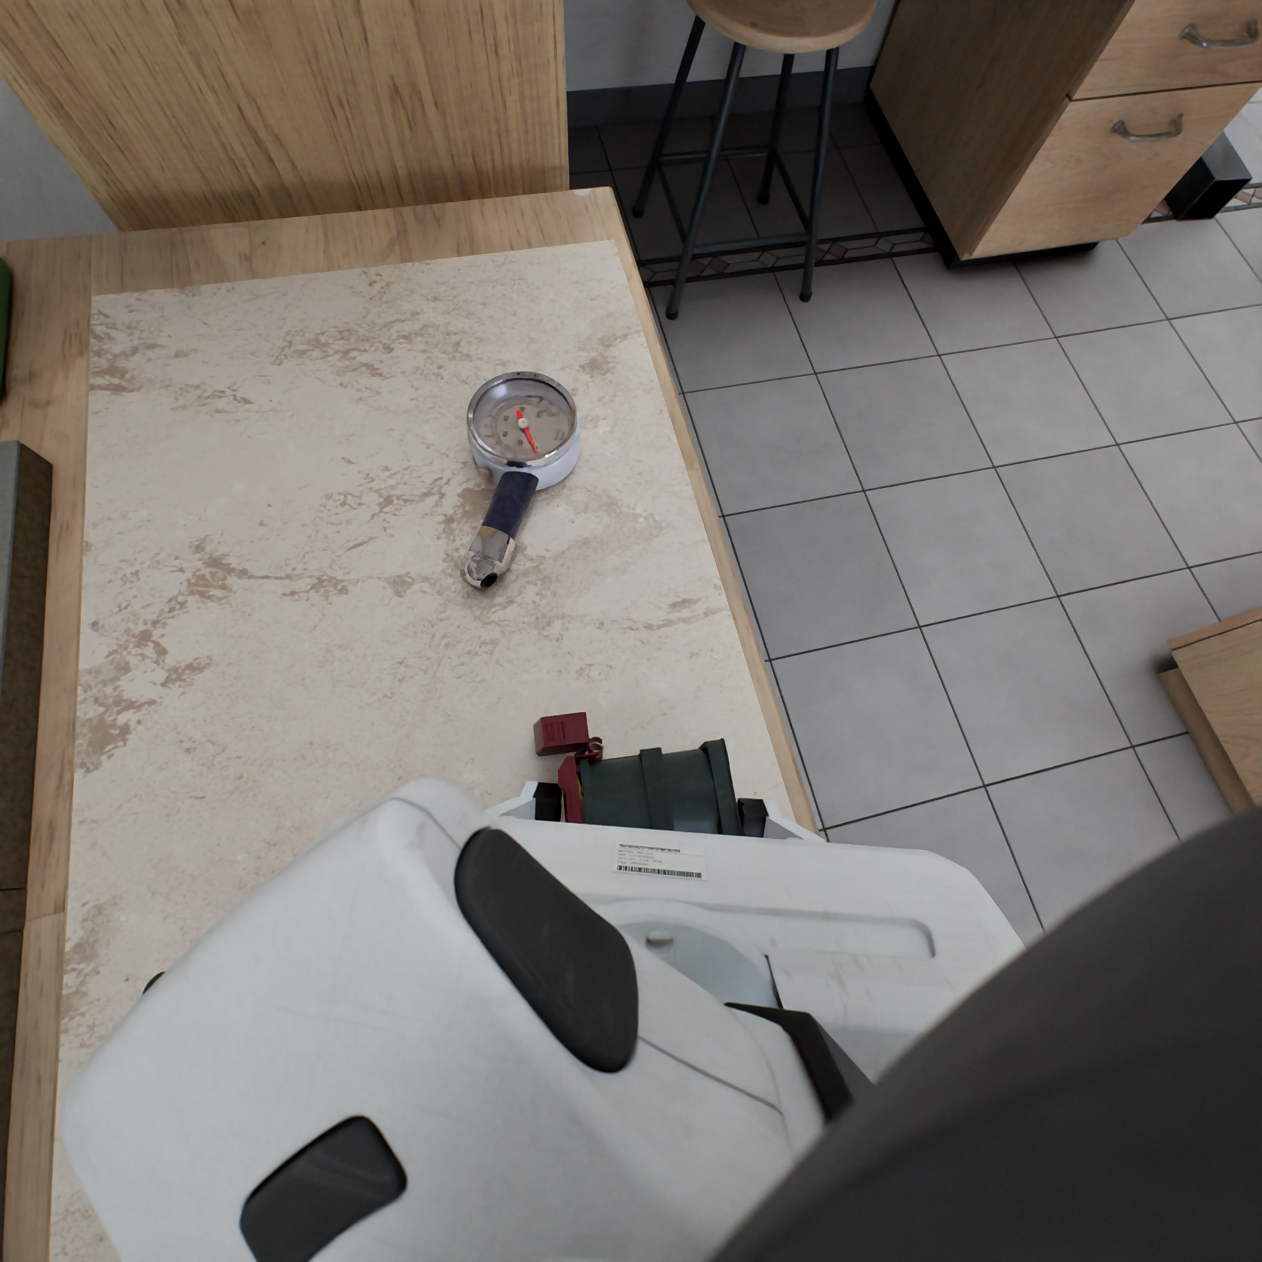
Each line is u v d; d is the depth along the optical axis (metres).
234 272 0.351
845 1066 0.091
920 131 1.453
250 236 0.360
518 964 0.070
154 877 0.247
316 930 0.070
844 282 1.430
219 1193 0.072
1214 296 1.501
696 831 0.235
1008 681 1.131
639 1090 0.070
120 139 0.353
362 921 0.069
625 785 0.234
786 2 0.954
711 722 0.285
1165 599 1.213
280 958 0.071
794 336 1.364
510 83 0.372
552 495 0.318
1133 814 1.067
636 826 0.230
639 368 0.349
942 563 1.202
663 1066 0.075
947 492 1.258
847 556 1.191
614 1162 0.063
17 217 0.787
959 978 0.143
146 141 0.356
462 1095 0.066
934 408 1.327
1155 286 1.499
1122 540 1.251
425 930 0.068
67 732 0.263
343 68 0.347
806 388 1.319
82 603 0.281
